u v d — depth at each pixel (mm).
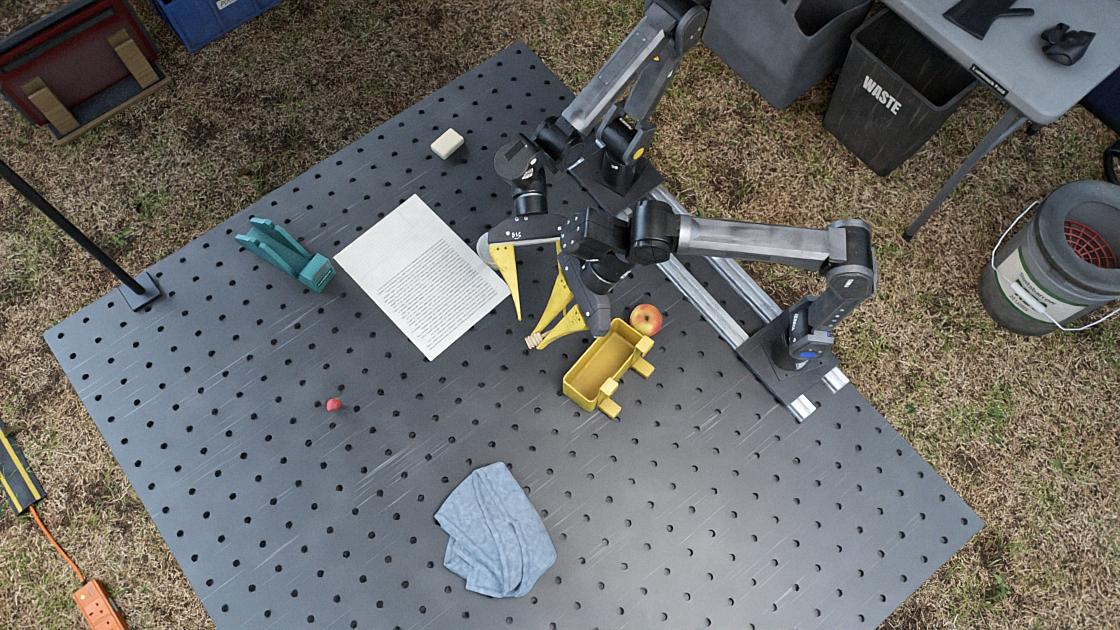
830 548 1424
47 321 2365
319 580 1398
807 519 1442
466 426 1500
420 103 1764
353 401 1516
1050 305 2169
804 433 1500
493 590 1372
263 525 1432
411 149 1721
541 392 1525
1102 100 2548
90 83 2585
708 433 1499
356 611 1380
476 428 1499
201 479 1461
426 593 1392
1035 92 1783
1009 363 2339
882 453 1487
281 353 1550
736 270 1589
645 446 1489
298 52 2729
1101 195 2110
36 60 2396
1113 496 2202
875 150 2490
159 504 1444
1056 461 2228
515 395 1523
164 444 1493
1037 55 1821
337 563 1409
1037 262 2108
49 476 2200
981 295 2396
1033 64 1811
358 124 2623
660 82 1422
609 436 1495
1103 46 1831
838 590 1410
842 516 1445
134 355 1546
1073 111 2662
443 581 1399
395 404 1515
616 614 1381
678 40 1310
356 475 1465
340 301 1591
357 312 1583
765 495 1458
